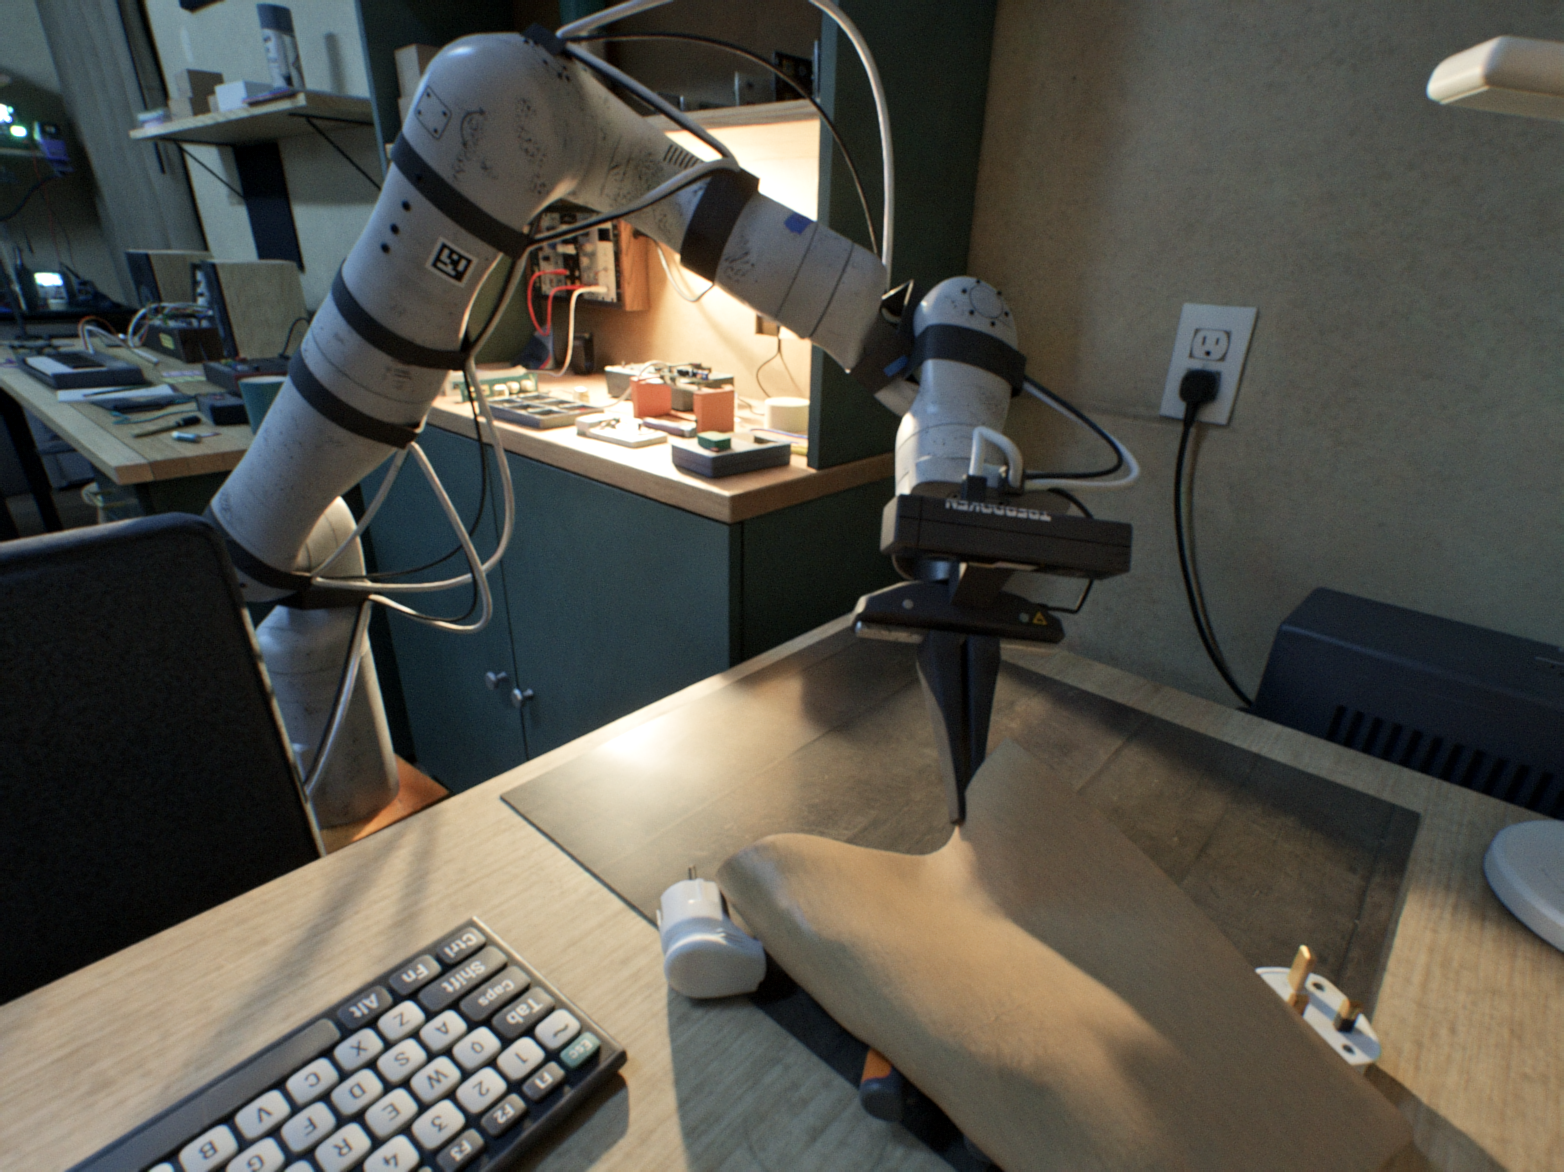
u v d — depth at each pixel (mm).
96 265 3713
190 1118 319
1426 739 621
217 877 604
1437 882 483
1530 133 626
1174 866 487
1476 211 659
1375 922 450
